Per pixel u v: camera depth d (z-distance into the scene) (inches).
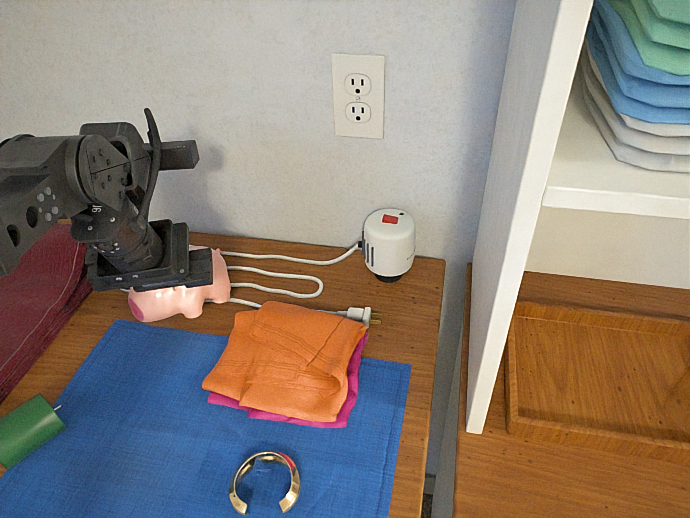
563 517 20.10
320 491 21.10
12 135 33.60
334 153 29.51
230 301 29.50
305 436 22.99
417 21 24.03
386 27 24.49
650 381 24.45
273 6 24.94
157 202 34.78
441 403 42.76
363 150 28.99
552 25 12.11
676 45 12.73
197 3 25.60
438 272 31.06
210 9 25.66
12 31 28.72
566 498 20.66
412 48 24.87
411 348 26.69
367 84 26.21
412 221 28.57
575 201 14.54
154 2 26.01
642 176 14.69
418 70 25.48
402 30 24.43
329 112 27.93
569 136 16.61
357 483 21.29
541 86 12.77
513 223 15.44
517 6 21.37
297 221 33.33
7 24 28.50
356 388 24.07
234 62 27.20
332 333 25.83
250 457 21.31
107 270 22.90
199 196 33.67
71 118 31.74
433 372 25.55
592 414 23.21
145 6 26.24
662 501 20.46
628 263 29.13
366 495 20.92
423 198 30.22
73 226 19.20
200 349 26.97
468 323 27.89
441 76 25.44
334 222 32.75
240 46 26.57
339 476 21.53
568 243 29.09
